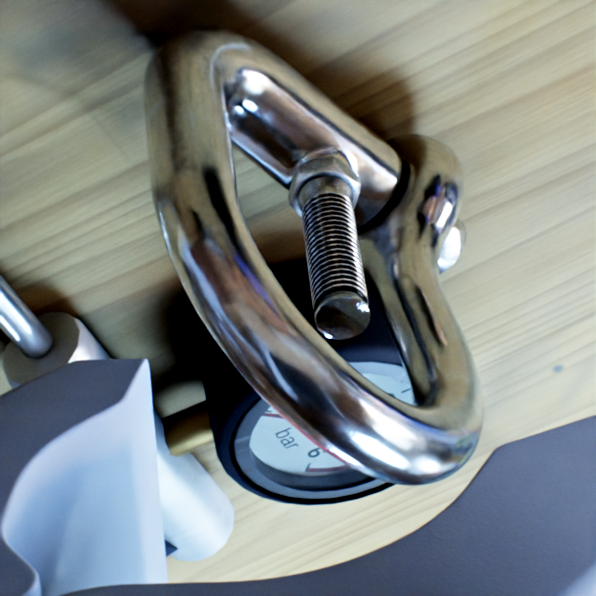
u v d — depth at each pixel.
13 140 0.419
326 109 0.404
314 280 0.374
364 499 0.554
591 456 0.238
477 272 0.485
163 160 0.349
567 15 0.422
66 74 0.407
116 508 0.256
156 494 0.286
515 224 0.473
